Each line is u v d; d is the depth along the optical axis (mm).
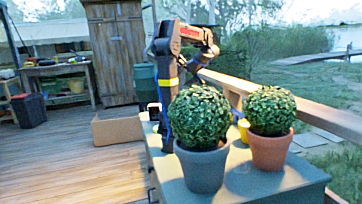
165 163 772
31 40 6801
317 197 654
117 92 4145
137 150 2531
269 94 619
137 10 3896
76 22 8533
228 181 650
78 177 2109
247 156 771
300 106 719
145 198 1754
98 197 1814
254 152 682
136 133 2741
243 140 858
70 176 2136
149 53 4106
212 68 7557
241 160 751
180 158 582
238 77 7567
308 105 722
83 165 2323
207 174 578
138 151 2506
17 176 2216
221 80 1221
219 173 593
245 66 7581
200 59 982
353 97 5174
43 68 3737
